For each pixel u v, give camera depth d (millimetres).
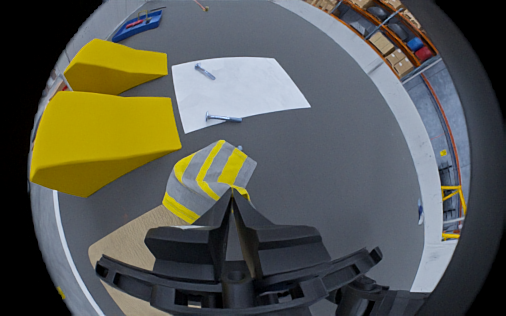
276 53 352
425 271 542
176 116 192
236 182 202
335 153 314
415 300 50
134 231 125
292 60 372
